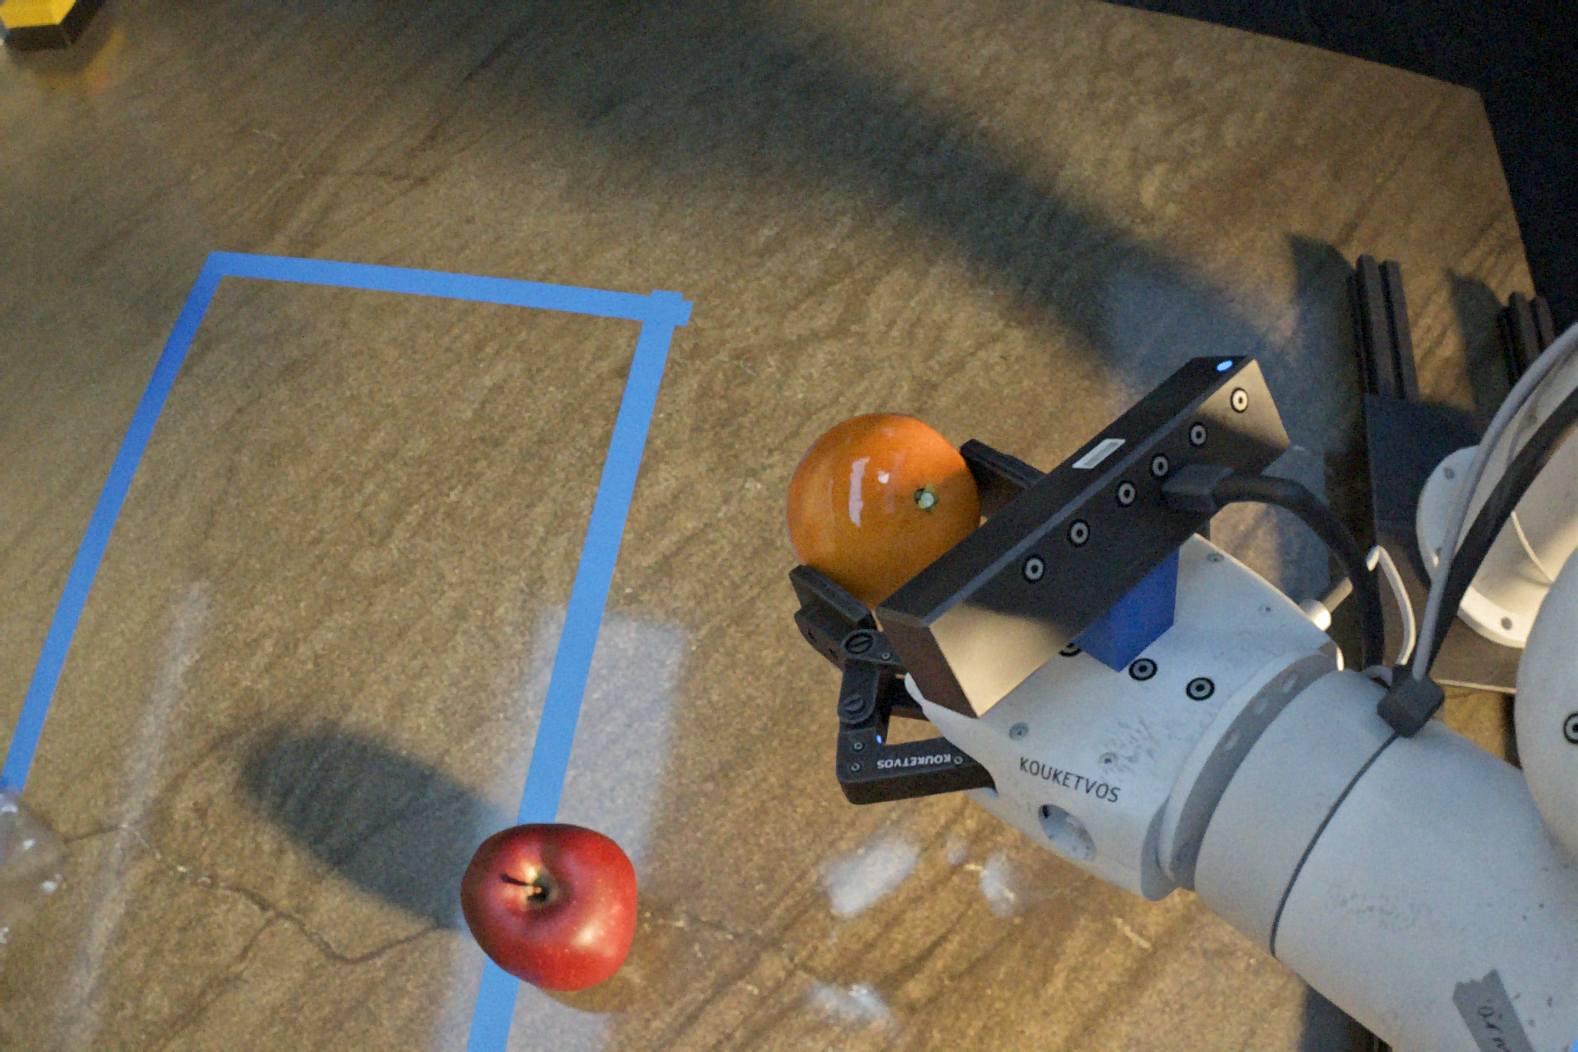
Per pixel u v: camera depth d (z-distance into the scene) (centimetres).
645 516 68.0
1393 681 27.8
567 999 56.0
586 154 80.9
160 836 59.5
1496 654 59.2
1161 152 80.7
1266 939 27.9
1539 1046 20.9
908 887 58.4
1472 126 83.4
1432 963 23.4
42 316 76.2
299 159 81.8
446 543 67.4
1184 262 76.1
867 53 85.3
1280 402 71.1
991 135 81.3
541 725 62.5
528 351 73.3
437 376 72.6
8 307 76.8
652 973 56.6
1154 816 29.8
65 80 88.5
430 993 56.1
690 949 57.2
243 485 69.4
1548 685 18.8
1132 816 30.1
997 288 75.0
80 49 90.4
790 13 87.6
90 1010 54.9
